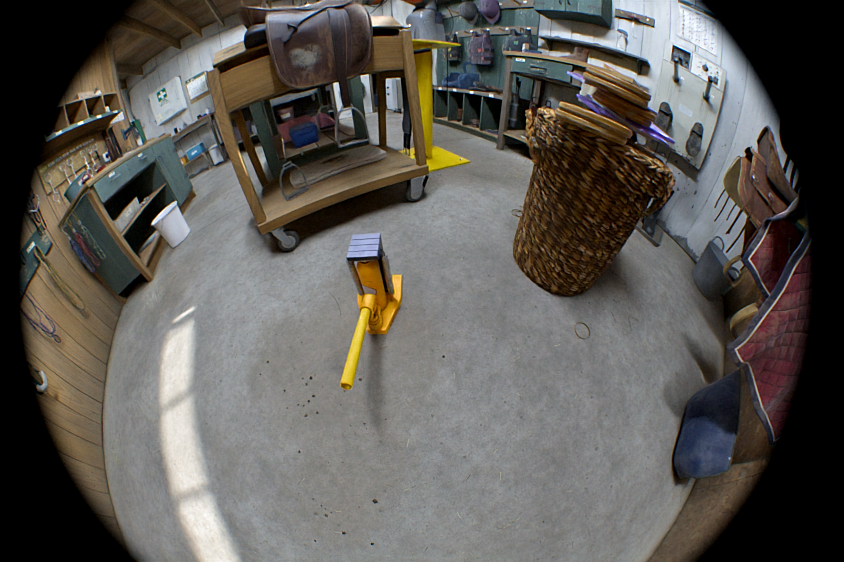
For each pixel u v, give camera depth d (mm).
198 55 1082
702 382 332
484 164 1392
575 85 788
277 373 538
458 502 333
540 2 598
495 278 741
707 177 473
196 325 626
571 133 347
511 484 347
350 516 307
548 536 227
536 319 631
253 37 295
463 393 509
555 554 181
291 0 1240
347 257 480
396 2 1728
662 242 891
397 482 372
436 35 754
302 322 650
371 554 239
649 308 607
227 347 579
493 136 1711
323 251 857
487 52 1391
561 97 1227
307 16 320
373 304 522
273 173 1086
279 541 221
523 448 402
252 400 477
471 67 1754
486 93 1470
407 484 369
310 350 590
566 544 193
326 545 243
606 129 255
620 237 441
